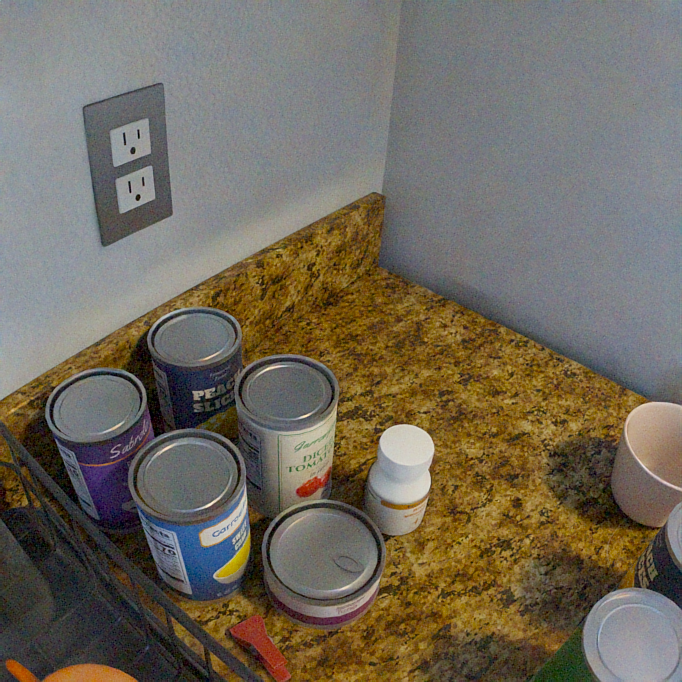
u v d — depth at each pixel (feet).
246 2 1.455
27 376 1.455
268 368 1.510
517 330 2.356
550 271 2.137
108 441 1.293
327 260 2.231
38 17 1.037
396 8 1.955
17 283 1.315
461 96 2.016
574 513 1.654
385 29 1.967
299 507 1.469
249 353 2.095
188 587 1.328
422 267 2.510
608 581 1.480
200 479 1.239
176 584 1.336
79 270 1.454
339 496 1.665
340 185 2.203
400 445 1.447
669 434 1.696
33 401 1.419
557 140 1.877
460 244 2.334
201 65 1.453
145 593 1.387
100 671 0.855
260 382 1.474
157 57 1.335
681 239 1.759
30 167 1.207
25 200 1.236
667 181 1.701
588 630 1.015
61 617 1.217
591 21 1.597
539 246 2.117
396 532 1.554
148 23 1.263
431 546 1.556
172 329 1.605
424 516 1.629
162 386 1.573
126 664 1.156
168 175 1.529
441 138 2.153
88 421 1.333
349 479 1.713
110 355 1.577
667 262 1.828
